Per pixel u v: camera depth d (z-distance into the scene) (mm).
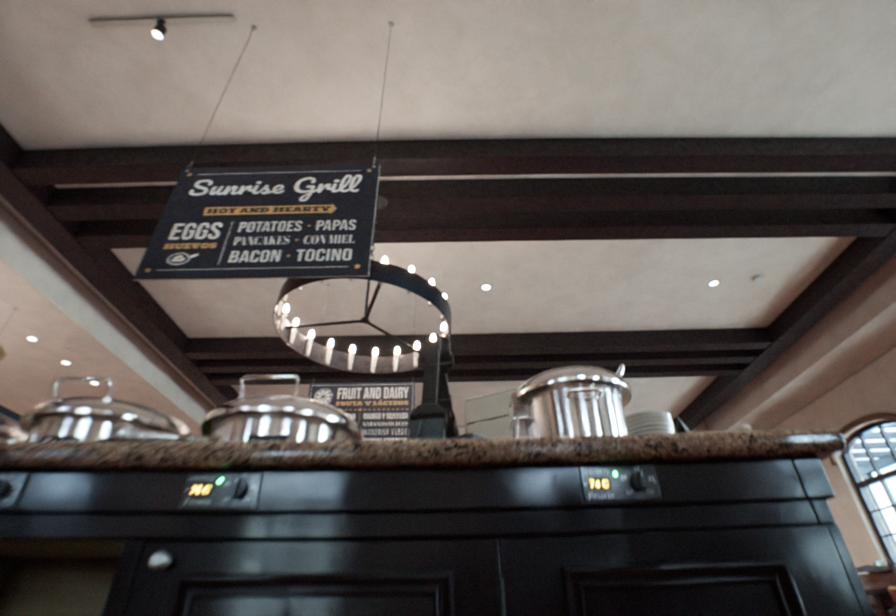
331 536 911
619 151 4046
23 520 924
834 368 6971
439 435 1247
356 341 6763
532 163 4068
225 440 1020
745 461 973
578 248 5352
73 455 942
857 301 6067
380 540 918
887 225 4758
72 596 1370
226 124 3970
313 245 2155
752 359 7138
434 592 858
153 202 4364
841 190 4416
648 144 4100
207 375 7318
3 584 1378
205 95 3749
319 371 7182
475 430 1645
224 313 6298
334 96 3787
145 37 3365
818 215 4805
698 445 949
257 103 3820
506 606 853
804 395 7784
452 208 4485
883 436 6776
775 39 3452
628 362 7123
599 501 928
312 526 921
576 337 6781
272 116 3920
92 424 1161
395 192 4411
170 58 3496
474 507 928
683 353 7112
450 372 7443
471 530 916
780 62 3597
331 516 931
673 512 931
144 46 3417
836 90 3791
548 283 5878
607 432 1162
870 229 4804
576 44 3477
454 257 5444
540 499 936
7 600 1363
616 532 916
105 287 5366
